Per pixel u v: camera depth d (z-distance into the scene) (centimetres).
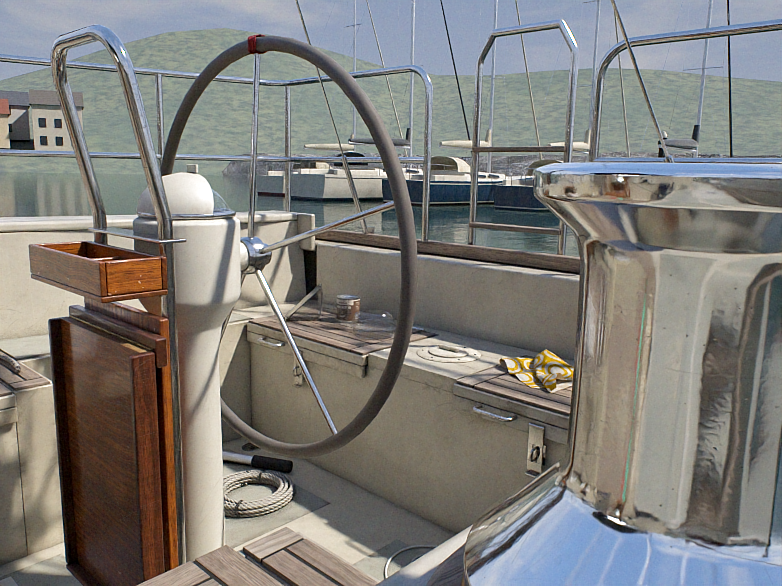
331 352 196.1
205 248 120.8
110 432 118.9
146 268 106.9
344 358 192.4
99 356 118.3
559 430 145.5
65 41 110.6
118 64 101.3
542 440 148.3
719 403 18.1
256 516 178.8
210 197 121.6
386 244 242.3
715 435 18.3
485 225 218.0
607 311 19.9
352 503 187.1
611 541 19.7
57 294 203.2
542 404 149.0
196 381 129.0
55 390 130.8
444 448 172.0
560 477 22.9
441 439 172.3
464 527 170.4
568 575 19.9
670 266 18.0
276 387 220.7
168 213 109.8
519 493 25.1
